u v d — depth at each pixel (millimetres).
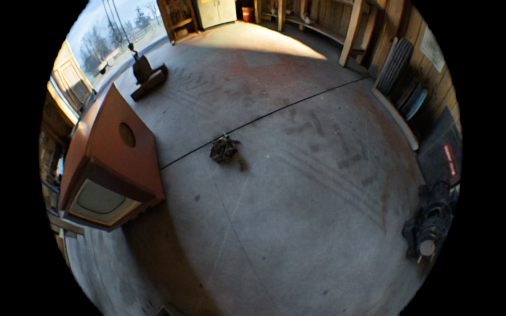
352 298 232
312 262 376
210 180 567
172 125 740
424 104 414
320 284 320
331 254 377
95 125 204
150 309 221
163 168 615
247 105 756
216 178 570
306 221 459
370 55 887
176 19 1656
